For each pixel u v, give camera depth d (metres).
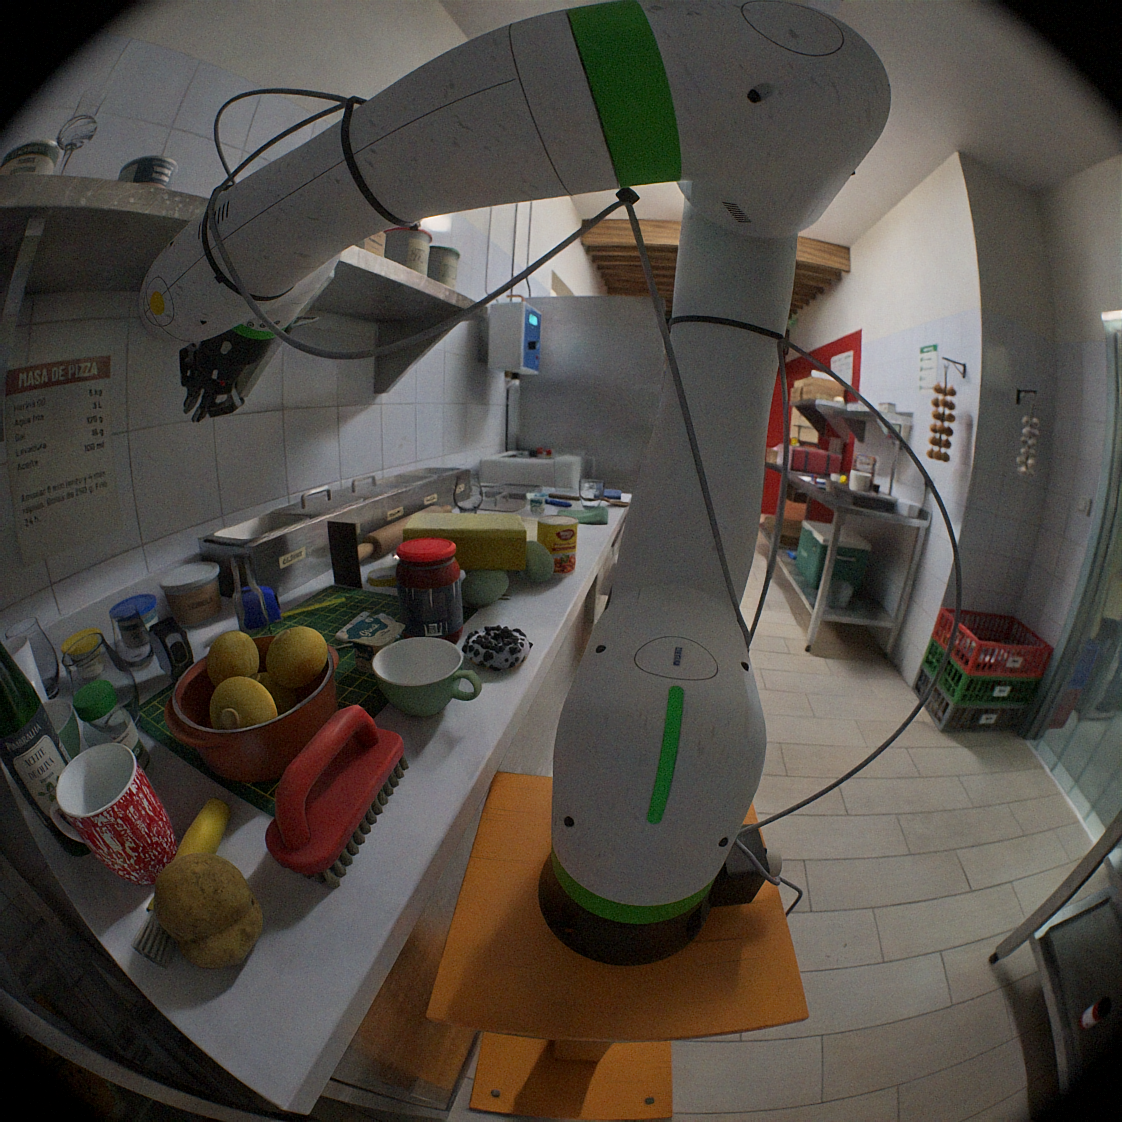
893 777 1.366
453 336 1.555
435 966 0.377
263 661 0.432
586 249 3.390
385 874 0.264
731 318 0.292
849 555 2.491
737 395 0.315
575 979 0.254
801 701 1.904
